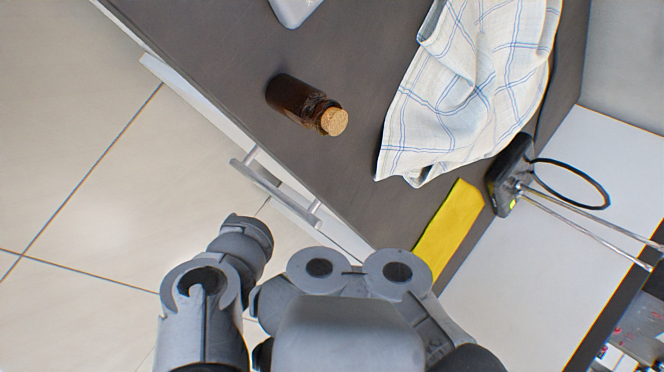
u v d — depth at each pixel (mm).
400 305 139
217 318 145
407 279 146
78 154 802
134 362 1158
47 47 690
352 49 344
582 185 847
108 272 968
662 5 605
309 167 375
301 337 52
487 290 840
